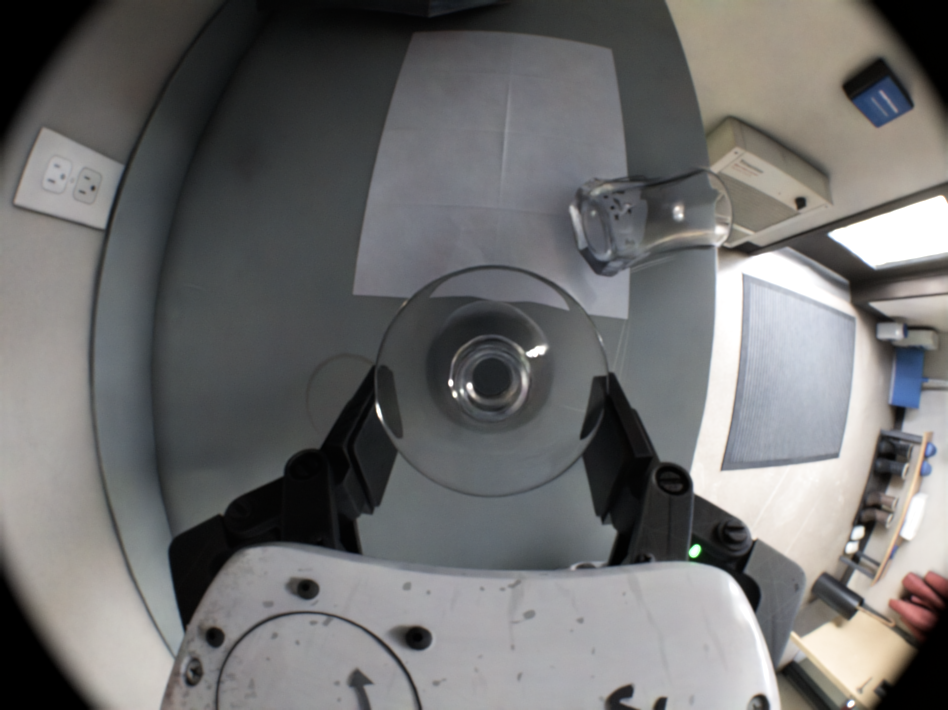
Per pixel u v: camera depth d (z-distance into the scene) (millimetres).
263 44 223
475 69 221
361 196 227
